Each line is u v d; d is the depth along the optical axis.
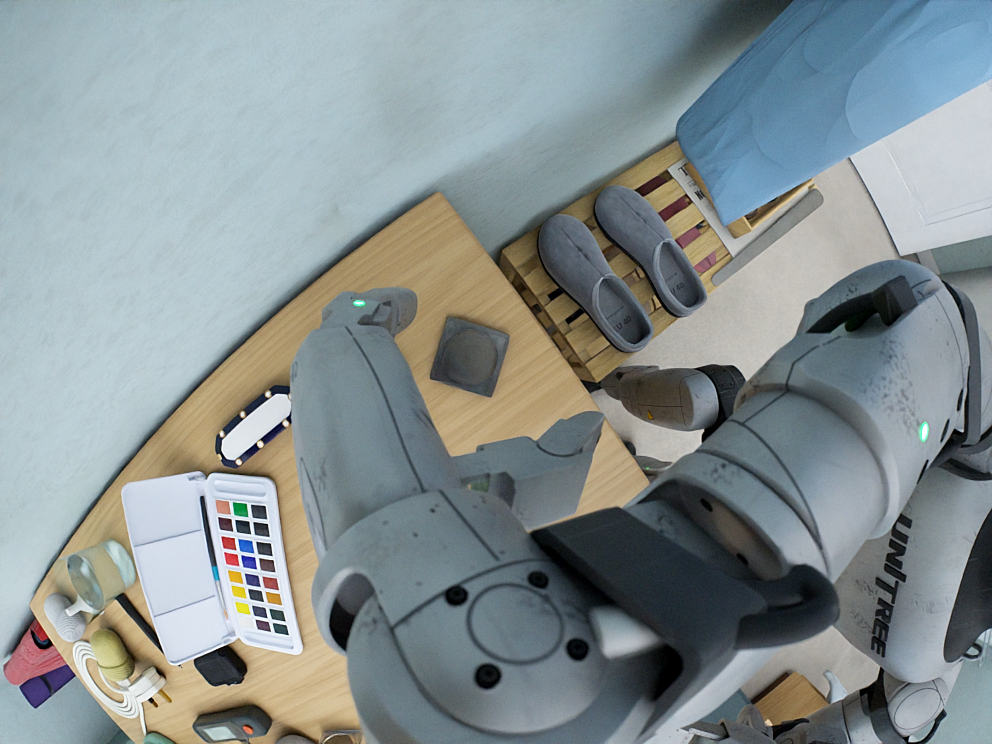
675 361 1.277
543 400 0.334
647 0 0.218
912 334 0.082
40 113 0.057
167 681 0.323
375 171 0.258
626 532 0.085
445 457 0.111
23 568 0.254
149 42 0.073
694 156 0.341
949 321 0.088
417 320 0.328
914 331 0.082
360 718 0.051
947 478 0.176
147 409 0.293
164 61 0.085
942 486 0.178
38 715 0.597
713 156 0.308
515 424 0.333
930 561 0.175
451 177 0.345
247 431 0.309
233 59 0.107
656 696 0.058
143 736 0.321
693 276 0.666
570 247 0.649
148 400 0.282
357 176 0.248
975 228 0.848
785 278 1.290
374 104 0.192
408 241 0.326
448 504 0.087
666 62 0.349
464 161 0.330
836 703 0.240
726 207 0.335
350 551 0.078
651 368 0.878
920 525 0.189
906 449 0.075
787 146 0.219
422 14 0.146
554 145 0.420
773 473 0.084
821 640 1.356
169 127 0.111
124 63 0.072
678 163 0.705
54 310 0.126
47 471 0.206
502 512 0.093
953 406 0.086
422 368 0.329
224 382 0.321
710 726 0.177
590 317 0.698
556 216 0.658
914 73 0.100
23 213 0.077
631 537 0.083
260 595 0.318
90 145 0.086
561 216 0.656
